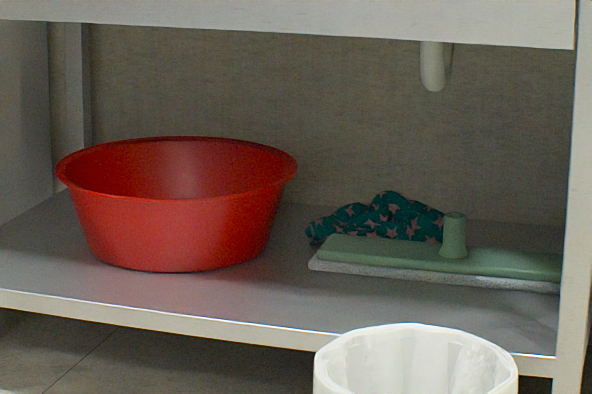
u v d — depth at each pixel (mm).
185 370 1939
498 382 1354
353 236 1897
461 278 1767
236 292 1737
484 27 1438
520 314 1660
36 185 2231
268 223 1877
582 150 1451
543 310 1673
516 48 2031
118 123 2266
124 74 2241
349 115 2137
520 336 1584
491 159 2083
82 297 1704
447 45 1816
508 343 1561
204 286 1759
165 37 2203
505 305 1693
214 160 2080
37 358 1965
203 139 2094
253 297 1719
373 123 2128
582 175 1458
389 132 2124
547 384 1891
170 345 2037
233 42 2169
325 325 1622
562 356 1512
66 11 1585
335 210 2130
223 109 2201
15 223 2027
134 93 2244
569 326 1502
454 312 1669
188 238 1779
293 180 2192
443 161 2107
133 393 1850
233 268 1835
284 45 2143
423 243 1865
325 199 2183
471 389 1417
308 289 1753
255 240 1857
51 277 1779
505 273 1757
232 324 1632
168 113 2233
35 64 2195
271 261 1869
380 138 2130
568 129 2035
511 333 1594
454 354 1441
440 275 1776
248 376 1922
